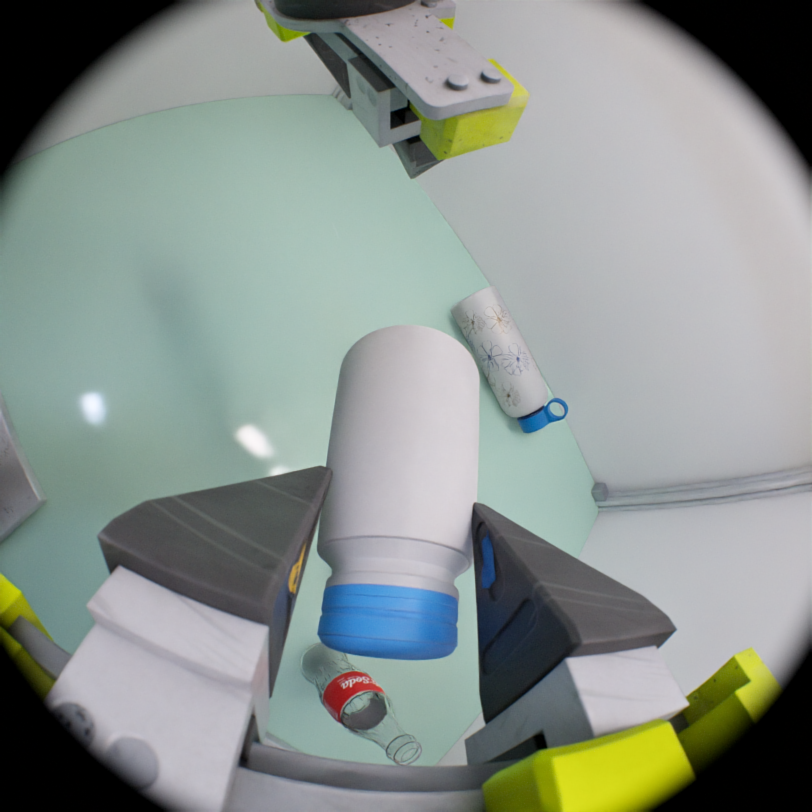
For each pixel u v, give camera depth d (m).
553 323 0.526
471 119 0.069
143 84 0.218
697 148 0.228
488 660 0.058
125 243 0.256
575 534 0.567
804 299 0.215
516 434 0.520
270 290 0.347
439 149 0.083
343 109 0.479
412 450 0.093
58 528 0.181
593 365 0.515
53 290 0.205
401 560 0.078
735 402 0.356
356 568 0.078
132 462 0.238
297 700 0.260
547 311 0.522
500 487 0.477
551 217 0.425
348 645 0.065
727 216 0.250
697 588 0.330
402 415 0.100
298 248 0.376
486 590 0.070
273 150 0.380
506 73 0.065
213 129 0.330
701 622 0.282
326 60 0.112
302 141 0.412
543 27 0.235
